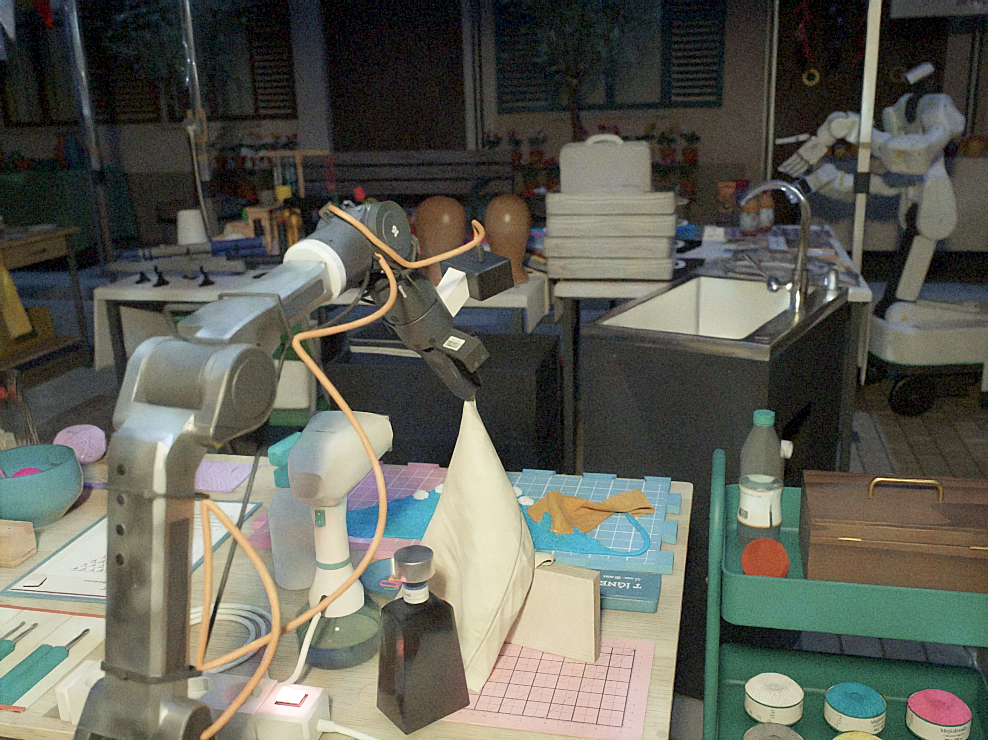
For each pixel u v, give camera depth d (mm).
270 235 3969
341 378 2706
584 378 2155
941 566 1244
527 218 3069
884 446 3687
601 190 3143
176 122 8597
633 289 3066
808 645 2409
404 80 8037
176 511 661
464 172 6779
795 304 2149
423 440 2697
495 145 7917
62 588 1268
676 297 2473
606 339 2097
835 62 7265
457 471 1047
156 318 3704
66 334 5917
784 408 2049
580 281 3127
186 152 8569
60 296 6951
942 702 1428
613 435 2152
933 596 1160
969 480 1365
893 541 1252
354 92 8184
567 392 3240
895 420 3956
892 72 7166
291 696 949
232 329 698
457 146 8113
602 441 2172
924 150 3474
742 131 7445
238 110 8573
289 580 1243
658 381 2055
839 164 5900
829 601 1192
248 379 688
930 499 1309
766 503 1386
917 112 3813
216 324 707
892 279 4073
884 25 7119
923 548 1243
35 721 1001
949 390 4076
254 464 740
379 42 8014
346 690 1036
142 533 652
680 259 3453
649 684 1028
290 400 2916
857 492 1339
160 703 662
